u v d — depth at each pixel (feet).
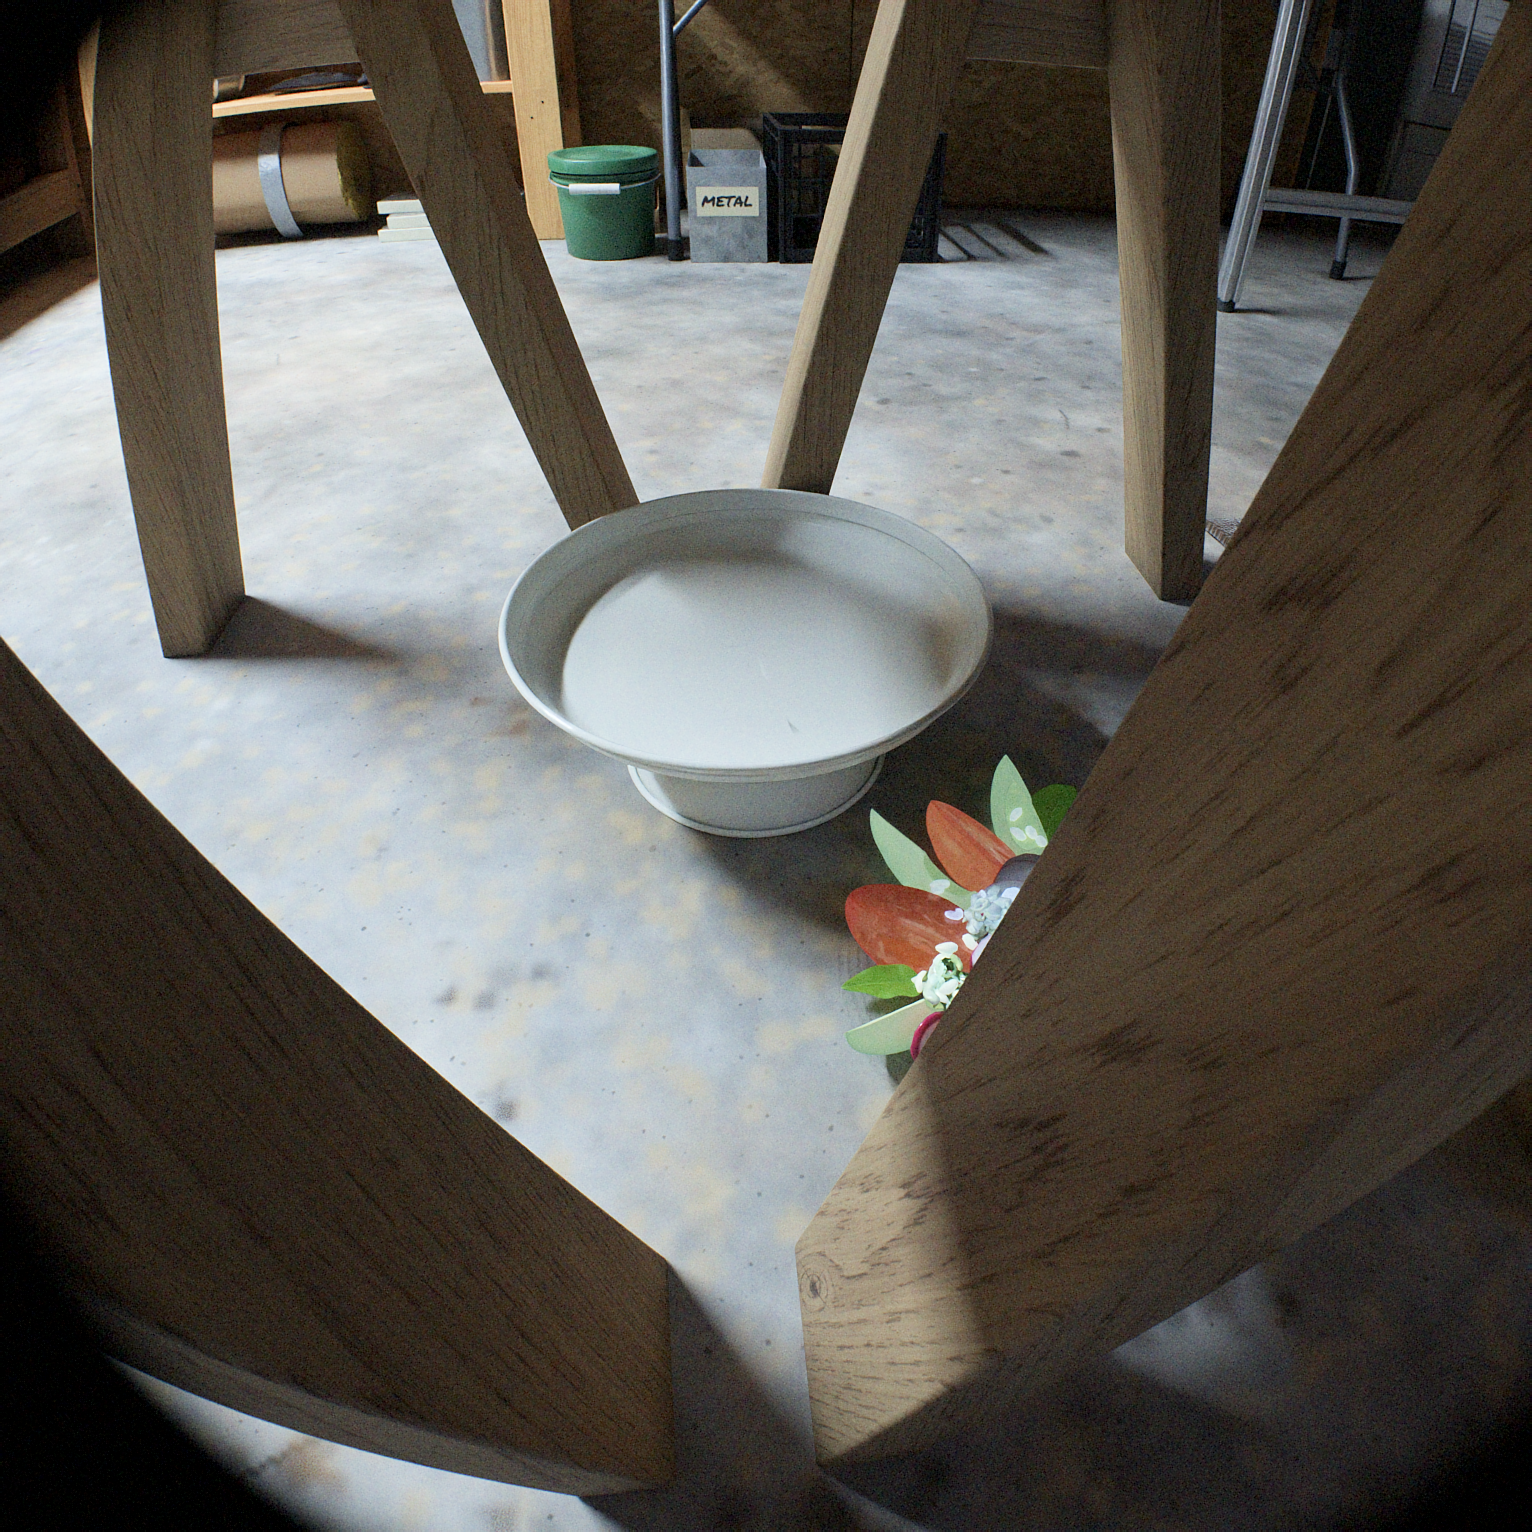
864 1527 0.938
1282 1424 1.024
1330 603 0.442
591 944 1.579
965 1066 0.773
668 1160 1.290
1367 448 0.427
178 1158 0.463
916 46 1.592
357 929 1.570
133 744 1.902
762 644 1.848
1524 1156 1.305
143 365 1.700
